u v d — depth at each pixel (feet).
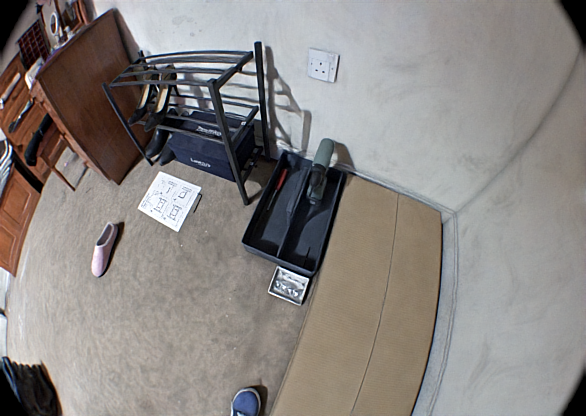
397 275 1.992
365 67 1.497
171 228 2.441
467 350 1.274
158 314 1.940
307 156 2.691
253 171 2.879
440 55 1.081
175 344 1.811
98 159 2.126
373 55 1.375
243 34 1.570
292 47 1.576
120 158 2.591
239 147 2.189
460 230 2.161
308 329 1.753
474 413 0.707
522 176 1.111
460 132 1.504
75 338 1.464
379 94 1.654
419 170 2.147
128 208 2.538
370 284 1.953
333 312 1.826
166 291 2.077
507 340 0.819
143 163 2.932
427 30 0.980
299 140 2.572
